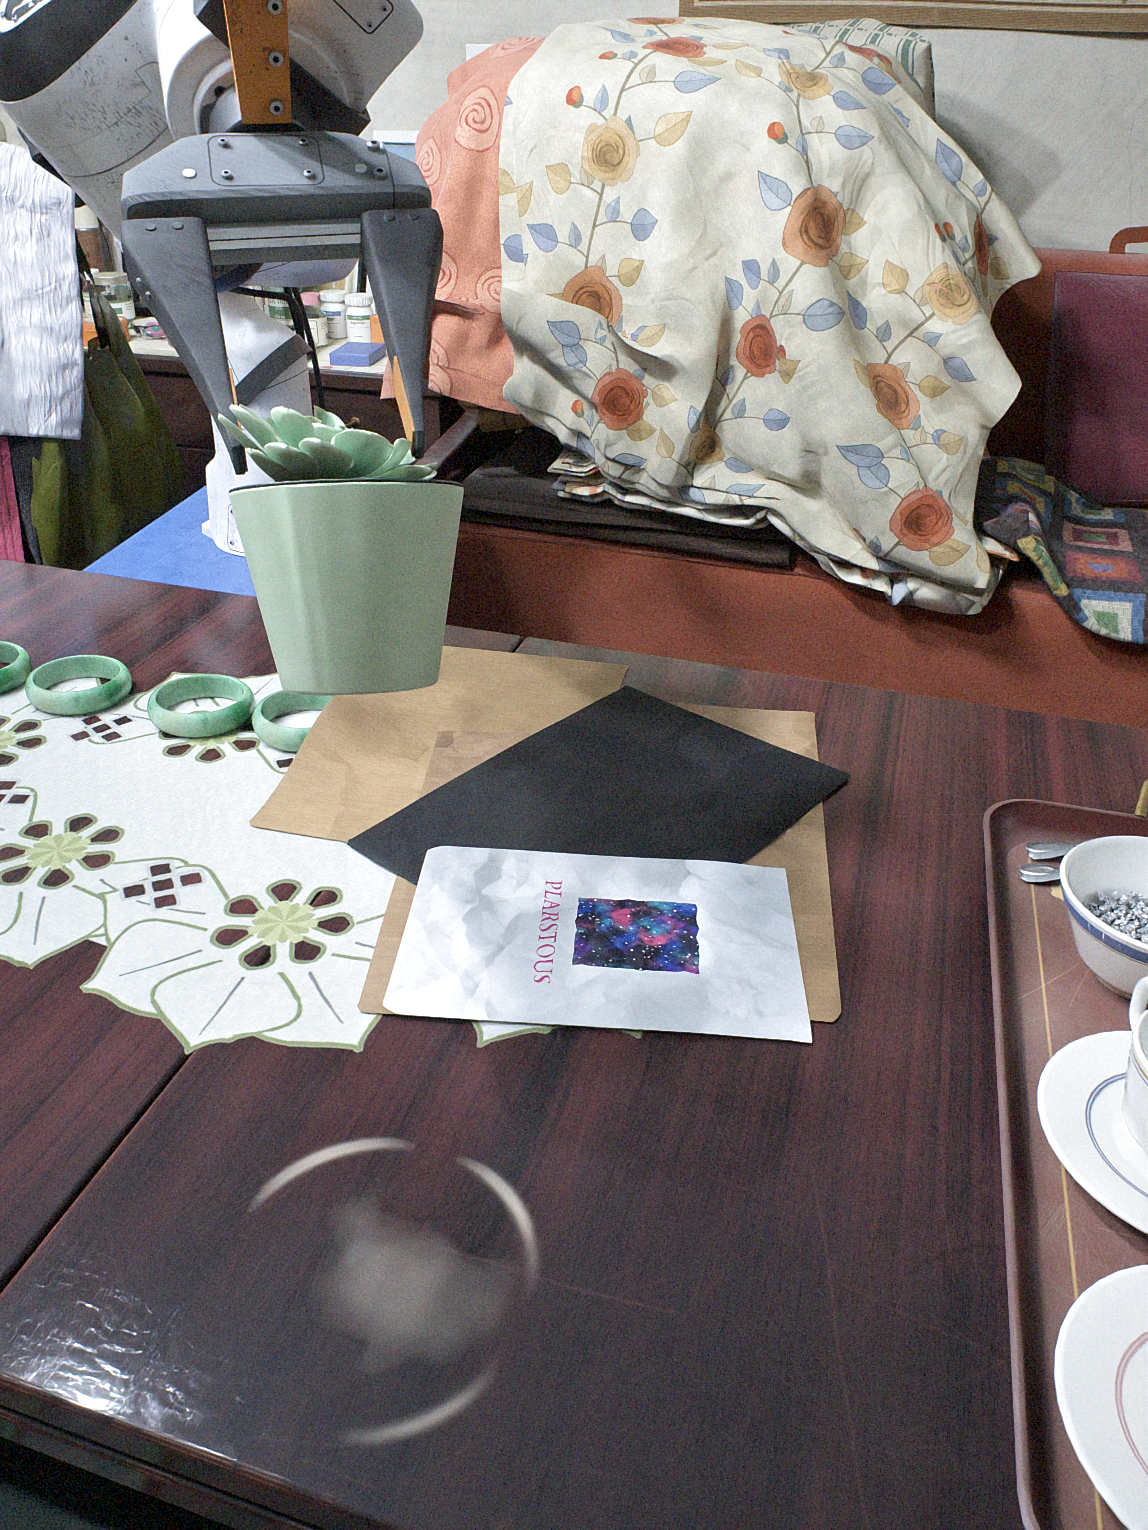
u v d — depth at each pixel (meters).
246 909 0.578
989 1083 0.484
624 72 1.228
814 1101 0.474
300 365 1.200
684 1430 0.358
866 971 0.544
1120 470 1.582
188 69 0.515
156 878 0.598
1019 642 1.384
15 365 1.335
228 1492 0.364
